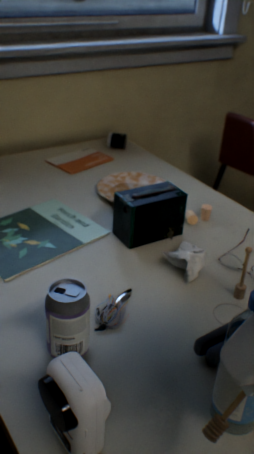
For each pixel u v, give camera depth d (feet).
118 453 1.886
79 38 4.701
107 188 3.922
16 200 3.729
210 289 2.851
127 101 5.165
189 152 6.084
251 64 5.974
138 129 5.434
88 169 4.330
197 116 5.866
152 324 2.555
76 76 4.679
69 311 2.091
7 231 3.285
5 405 2.057
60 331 2.147
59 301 2.077
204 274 2.983
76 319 2.122
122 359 2.324
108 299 2.677
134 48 4.697
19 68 4.272
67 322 2.115
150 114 5.431
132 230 3.116
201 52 5.370
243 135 5.118
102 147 4.836
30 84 4.449
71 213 3.556
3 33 4.294
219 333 2.361
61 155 4.537
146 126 5.480
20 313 2.579
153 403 2.105
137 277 2.920
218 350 2.248
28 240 3.198
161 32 5.238
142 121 5.413
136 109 5.285
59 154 4.612
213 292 2.827
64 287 2.191
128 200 3.092
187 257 2.828
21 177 4.107
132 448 1.909
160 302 2.721
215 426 1.689
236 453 1.912
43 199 3.767
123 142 4.714
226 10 5.279
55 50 4.244
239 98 6.140
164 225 3.253
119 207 3.177
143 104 5.308
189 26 5.413
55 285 2.201
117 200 3.180
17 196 3.790
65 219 3.472
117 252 3.153
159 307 2.682
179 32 5.373
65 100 4.734
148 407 2.085
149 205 3.088
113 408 2.072
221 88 5.874
